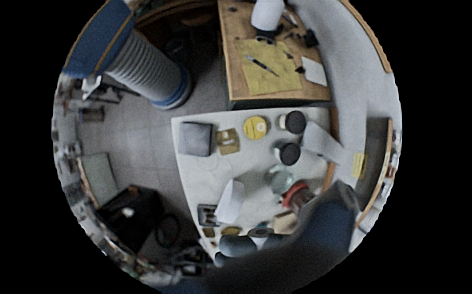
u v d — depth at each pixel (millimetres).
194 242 1326
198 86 1194
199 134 300
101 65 185
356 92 176
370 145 122
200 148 302
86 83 291
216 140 328
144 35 495
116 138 1179
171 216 1209
